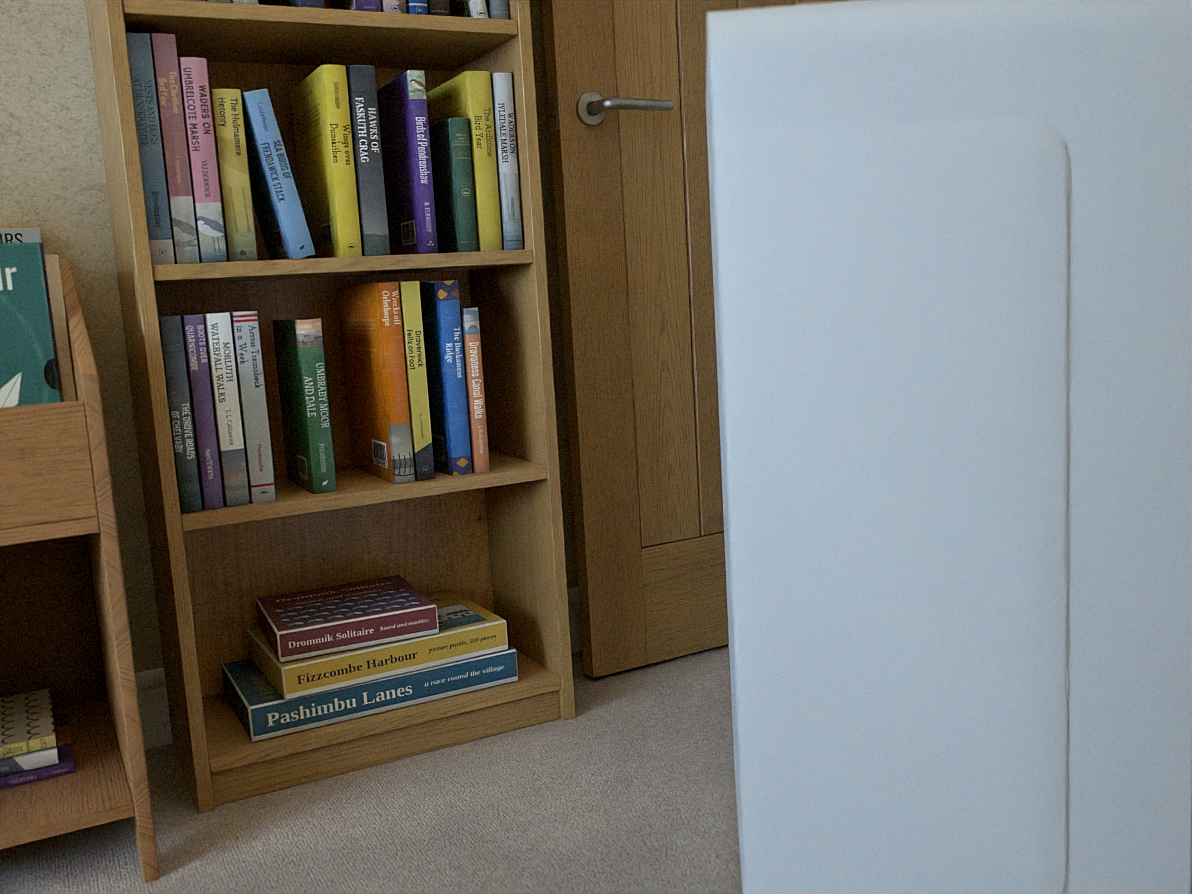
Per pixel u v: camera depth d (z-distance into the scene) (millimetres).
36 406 1201
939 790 940
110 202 1567
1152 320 871
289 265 1459
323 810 1464
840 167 873
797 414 904
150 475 1517
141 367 1452
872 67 863
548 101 1766
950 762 935
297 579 1767
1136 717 918
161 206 1400
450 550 1883
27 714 1458
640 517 1891
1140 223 861
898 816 946
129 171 1357
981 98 859
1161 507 891
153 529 1573
